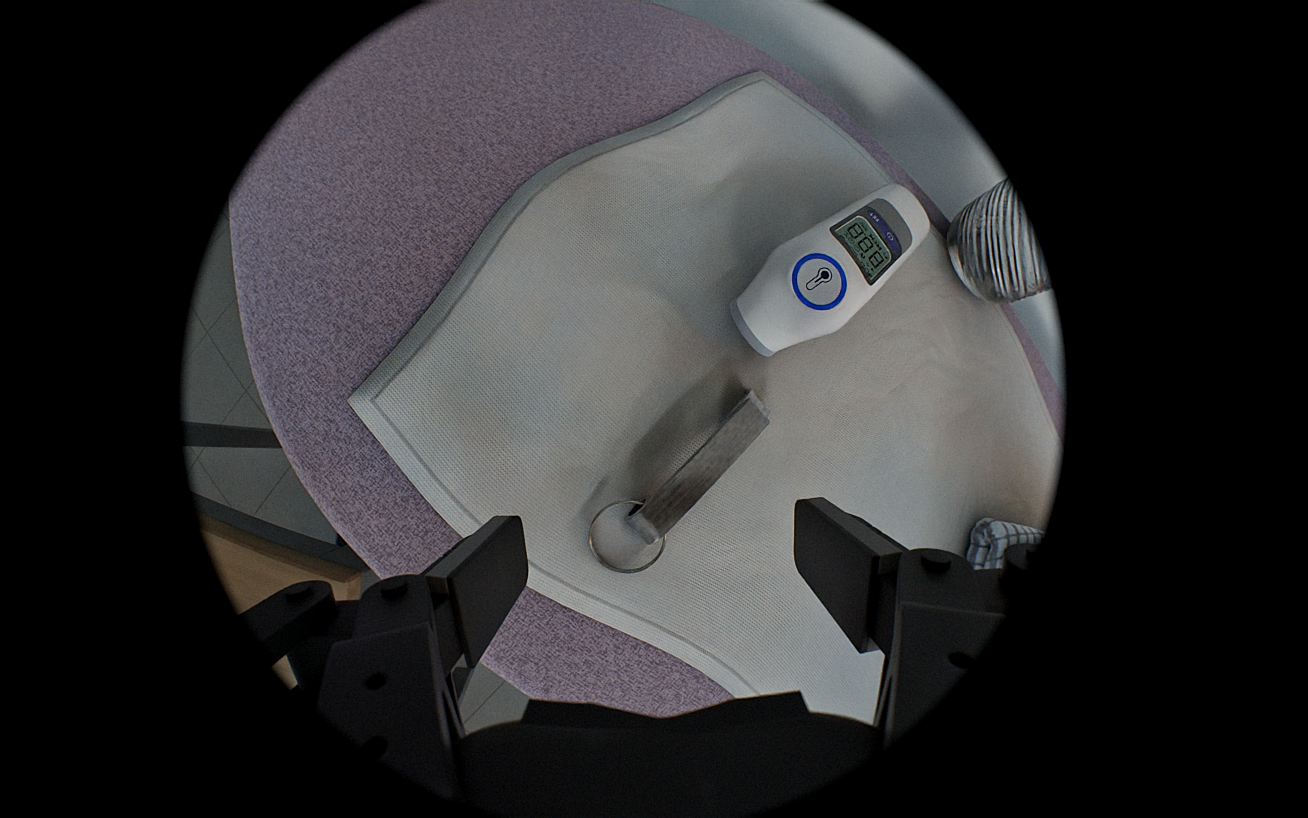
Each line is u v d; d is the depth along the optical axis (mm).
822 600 73
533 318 131
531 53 151
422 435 118
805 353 149
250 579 128
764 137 165
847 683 131
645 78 160
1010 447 171
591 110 151
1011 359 181
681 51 169
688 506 117
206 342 822
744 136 163
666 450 133
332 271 121
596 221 141
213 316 836
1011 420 174
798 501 88
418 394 119
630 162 147
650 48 165
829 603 69
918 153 246
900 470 151
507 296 130
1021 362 184
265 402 111
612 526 125
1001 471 167
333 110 129
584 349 133
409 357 120
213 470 782
